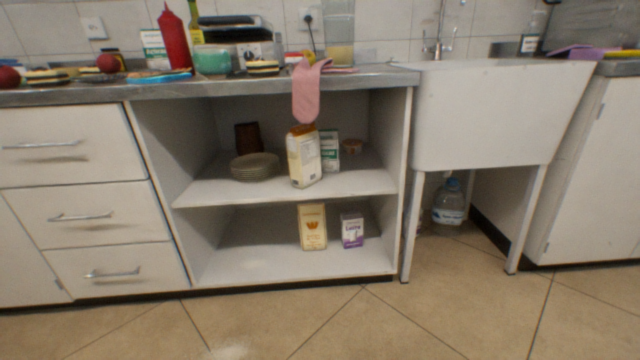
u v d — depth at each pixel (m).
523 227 1.104
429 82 0.795
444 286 1.181
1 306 1.042
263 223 1.470
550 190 1.040
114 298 1.155
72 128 0.767
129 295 1.153
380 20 1.254
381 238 1.312
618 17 0.970
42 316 1.124
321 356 0.930
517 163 0.953
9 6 1.143
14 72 0.763
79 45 1.221
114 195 0.867
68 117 0.753
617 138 0.892
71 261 0.970
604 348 0.916
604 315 1.026
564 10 1.177
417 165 0.941
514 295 1.124
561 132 0.904
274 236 1.361
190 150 1.102
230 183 1.071
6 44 1.202
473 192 1.579
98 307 1.154
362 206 1.589
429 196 1.699
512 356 0.905
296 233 1.376
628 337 0.947
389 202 1.106
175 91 0.733
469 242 1.439
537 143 0.918
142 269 1.006
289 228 1.418
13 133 0.763
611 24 0.995
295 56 0.776
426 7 1.242
